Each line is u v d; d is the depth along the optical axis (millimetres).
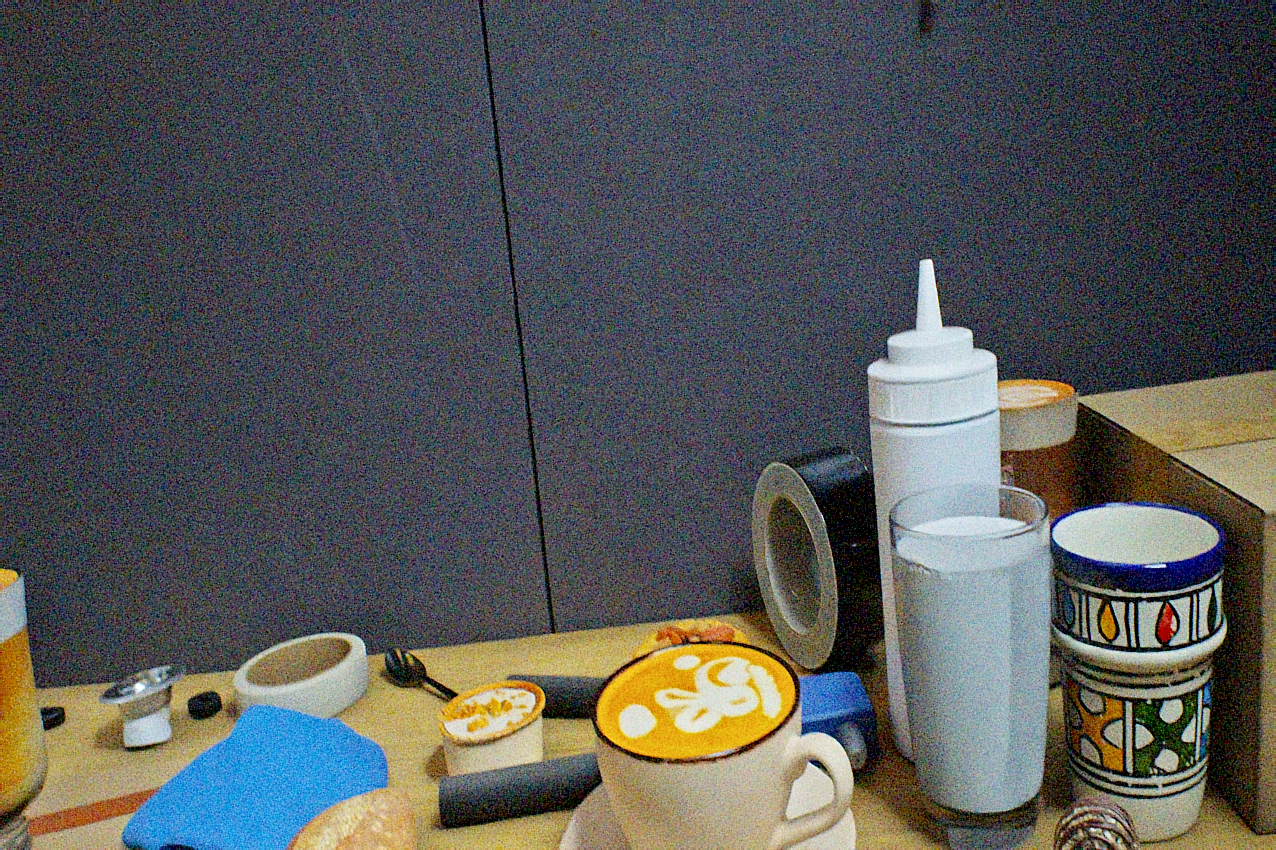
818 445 795
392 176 780
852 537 662
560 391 799
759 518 743
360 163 779
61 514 841
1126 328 766
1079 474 685
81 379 821
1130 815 488
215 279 801
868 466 795
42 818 644
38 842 619
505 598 830
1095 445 653
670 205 771
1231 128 738
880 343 779
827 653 679
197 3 766
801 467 686
